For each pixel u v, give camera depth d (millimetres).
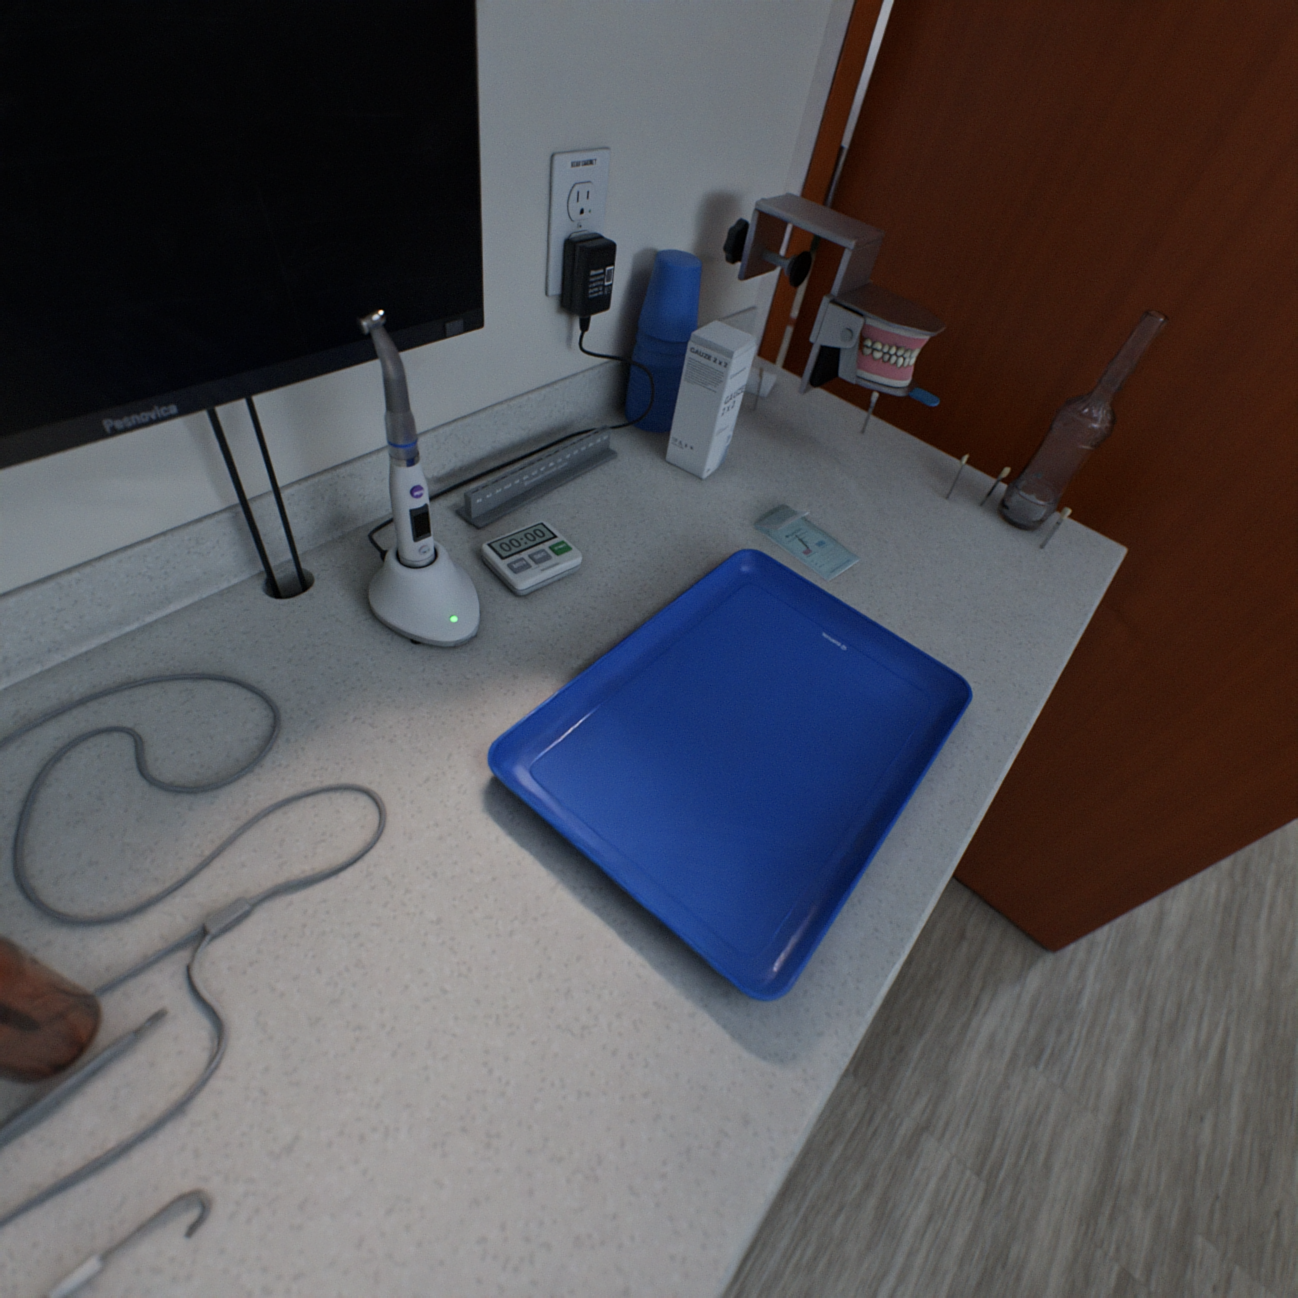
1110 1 693
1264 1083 1297
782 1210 1050
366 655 527
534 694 528
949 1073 1218
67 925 374
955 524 781
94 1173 310
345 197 400
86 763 435
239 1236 305
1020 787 1241
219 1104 334
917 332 665
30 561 439
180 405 396
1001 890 1397
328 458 566
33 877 387
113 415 372
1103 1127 1201
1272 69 644
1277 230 696
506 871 434
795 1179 1079
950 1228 1070
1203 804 1035
